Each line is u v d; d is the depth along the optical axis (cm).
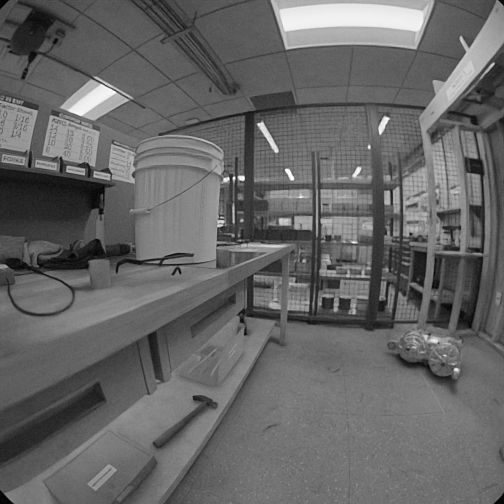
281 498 48.2
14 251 33.8
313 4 91.4
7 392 7.5
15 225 46.4
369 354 150.3
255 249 108.8
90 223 78.6
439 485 32.6
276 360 153.3
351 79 169.1
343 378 124.8
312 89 197.2
